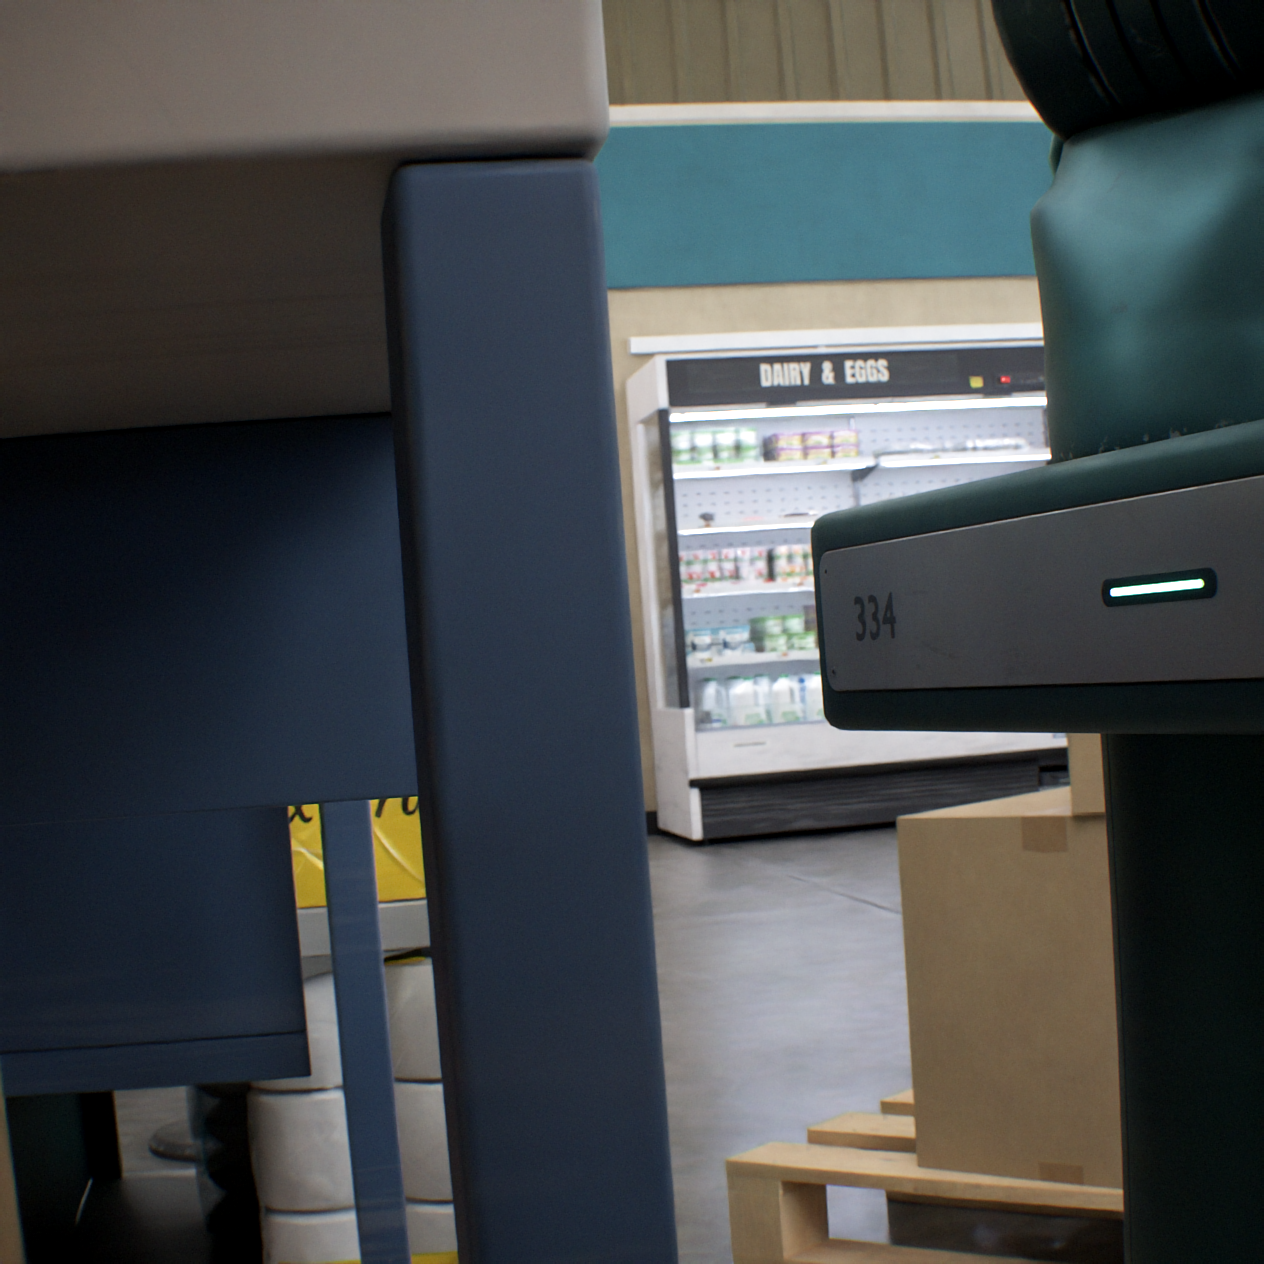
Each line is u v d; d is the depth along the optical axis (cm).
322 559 57.4
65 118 28.4
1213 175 66.5
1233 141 66.8
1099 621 58.9
